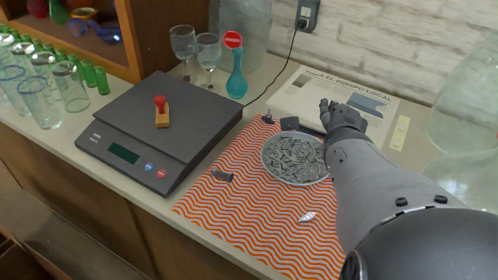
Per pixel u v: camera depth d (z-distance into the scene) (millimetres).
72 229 1704
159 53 1088
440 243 110
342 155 357
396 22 1042
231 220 745
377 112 1043
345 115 589
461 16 939
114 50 1165
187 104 937
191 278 1166
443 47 1020
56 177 1210
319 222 752
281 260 682
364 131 591
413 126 1019
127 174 800
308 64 1308
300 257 689
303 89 1113
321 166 861
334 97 1087
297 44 1279
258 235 721
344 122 572
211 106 936
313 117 1005
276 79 1169
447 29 978
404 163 902
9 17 1291
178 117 895
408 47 1068
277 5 1223
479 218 118
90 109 1003
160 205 766
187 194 791
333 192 816
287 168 857
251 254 688
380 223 160
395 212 158
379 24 1077
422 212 134
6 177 1924
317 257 690
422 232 118
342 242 196
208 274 1037
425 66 1082
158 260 1249
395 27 1052
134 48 979
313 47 1251
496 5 882
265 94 1101
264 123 991
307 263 680
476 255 102
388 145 951
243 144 923
